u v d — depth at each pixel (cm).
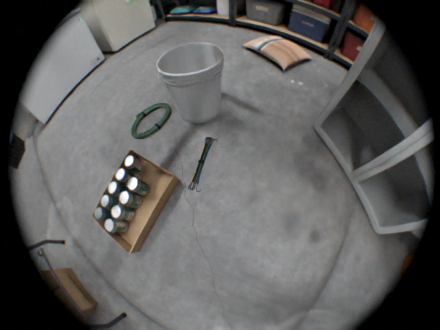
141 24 135.7
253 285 53.8
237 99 93.0
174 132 84.1
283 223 64.4
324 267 54.1
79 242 58.4
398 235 52.6
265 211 67.0
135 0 100.8
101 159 78.8
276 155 77.6
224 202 69.1
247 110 89.3
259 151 78.6
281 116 87.5
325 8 84.7
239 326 44.8
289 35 123.3
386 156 42.4
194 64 75.2
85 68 112.9
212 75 57.2
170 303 49.9
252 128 84.1
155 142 82.0
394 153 37.9
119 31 117.6
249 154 78.0
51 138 89.7
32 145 89.5
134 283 52.8
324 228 62.0
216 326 45.1
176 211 67.6
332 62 120.5
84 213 65.5
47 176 74.5
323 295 47.8
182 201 69.4
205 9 143.3
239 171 74.6
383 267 46.5
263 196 69.7
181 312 48.1
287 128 84.1
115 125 88.5
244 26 148.9
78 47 88.4
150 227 62.3
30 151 86.4
